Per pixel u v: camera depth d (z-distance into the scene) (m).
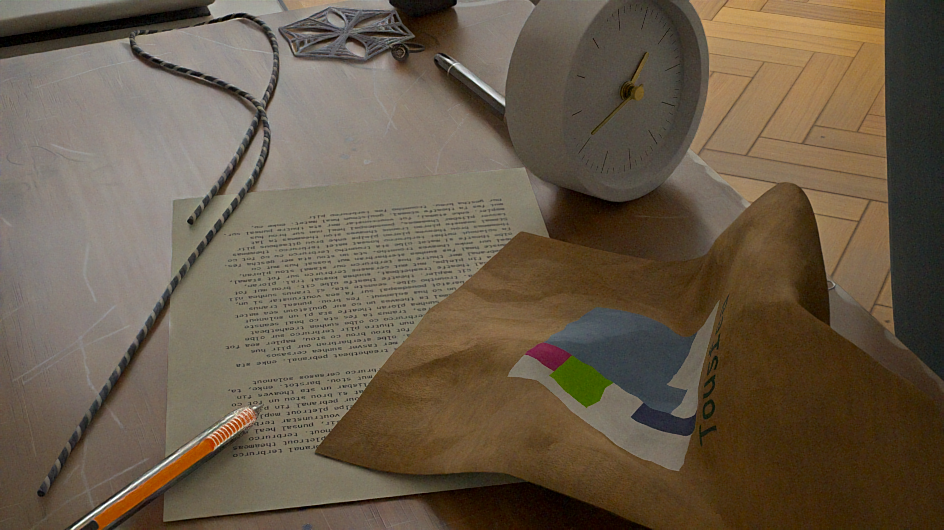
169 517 0.595
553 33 0.737
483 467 0.588
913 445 0.575
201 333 0.696
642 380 0.648
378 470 0.614
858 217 2.240
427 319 0.689
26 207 0.796
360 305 0.711
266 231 0.767
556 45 0.734
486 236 0.757
